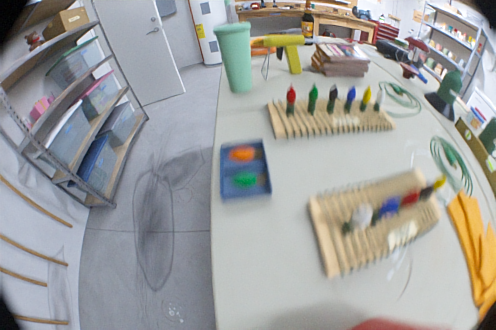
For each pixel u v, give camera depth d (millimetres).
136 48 1299
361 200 212
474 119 256
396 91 398
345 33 2275
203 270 818
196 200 1081
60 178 667
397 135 292
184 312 669
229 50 315
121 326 550
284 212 230
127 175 1280
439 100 332
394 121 320
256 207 239
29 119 424
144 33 1183
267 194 236
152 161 1335
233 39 291
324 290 162
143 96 1868
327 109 319
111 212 1071
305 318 144
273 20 2173
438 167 227
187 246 905
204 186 1137
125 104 1387
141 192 1159
